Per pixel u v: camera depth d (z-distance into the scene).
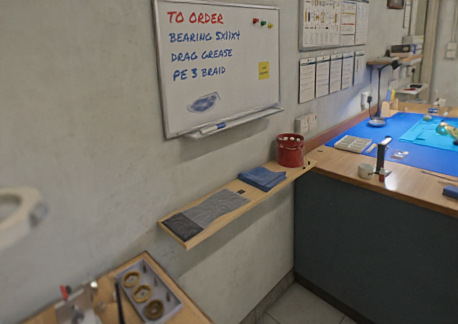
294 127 1.418
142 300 0.666
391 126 1.865
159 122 0.861
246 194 1.022
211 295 1.128
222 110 1.026
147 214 0.870
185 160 0.950
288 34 1.283
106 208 0.775
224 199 0.990
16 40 0.592
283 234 1.471
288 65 1.313
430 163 1.303
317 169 1.335
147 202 0.865
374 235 1.202
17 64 0.598
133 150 0.811
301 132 1.404
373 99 2.191
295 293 1.529
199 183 1.008
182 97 0.893
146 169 0.848
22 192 0.428
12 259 0.634
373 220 1.194
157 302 0.662
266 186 1.043
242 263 1.248
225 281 1.180
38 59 0.623
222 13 0.969
